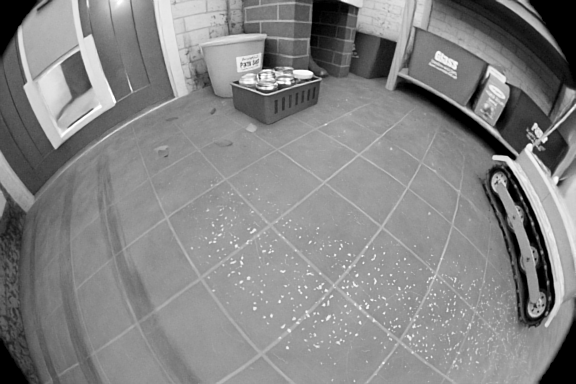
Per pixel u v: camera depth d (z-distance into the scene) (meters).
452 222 0.334
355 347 0.207
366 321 0.230
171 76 0.635
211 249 0.301
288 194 0.376
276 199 0.368
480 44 0.450
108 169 0.428
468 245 0.294
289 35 0.534
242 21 0.635
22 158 0.227
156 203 0.356
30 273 0.169
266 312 0.243
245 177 0.403
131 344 0.180
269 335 0.222
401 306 0.239
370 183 0.400
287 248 0.307
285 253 0.302
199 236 0.315
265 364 0.195
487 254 0.273
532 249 0.174
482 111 0.520
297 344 0.214
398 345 0.199
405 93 0.859
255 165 0.426
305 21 0.501
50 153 0.367
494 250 0.275
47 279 0.190
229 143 0.473
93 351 0.143
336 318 0.237
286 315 0.241
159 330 0.208
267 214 0.347
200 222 0.333
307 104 0.599
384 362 0.185
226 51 0.500
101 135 0.566
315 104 0.635
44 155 0.344
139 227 0.318
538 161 0.206
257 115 0.536
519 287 0.180
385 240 0.315
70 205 0.339
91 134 0.514
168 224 0.327
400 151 0.483
